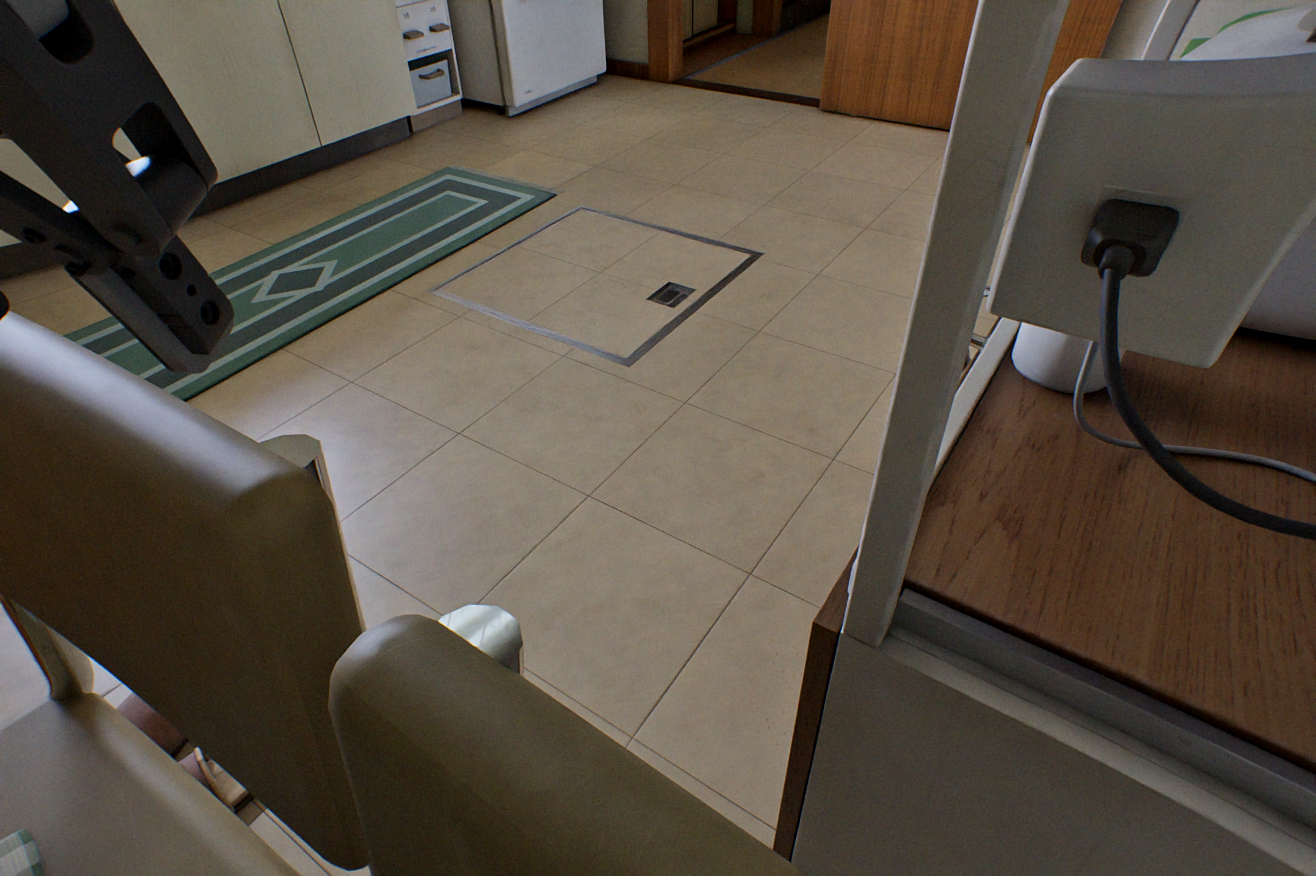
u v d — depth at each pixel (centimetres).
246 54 229.3
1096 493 58.4
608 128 297.5
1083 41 246.1
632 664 109.6
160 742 98.7
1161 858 47.1
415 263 209.7
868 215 227.7
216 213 242.0
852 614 51.2
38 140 13.8
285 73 240.5
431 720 14.2
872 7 275.0
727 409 155.8
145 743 50.8
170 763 49.7
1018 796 51.4
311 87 249.0
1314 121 28.1
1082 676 47.0
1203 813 43.7
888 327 178.6
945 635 51.1
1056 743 46.8
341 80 256.8
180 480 19.8
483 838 13.2
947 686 49.7
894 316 182.4
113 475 21.3
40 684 110.8
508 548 127.7
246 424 156.2
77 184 14.5
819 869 73.8
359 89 263.4
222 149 232.4
